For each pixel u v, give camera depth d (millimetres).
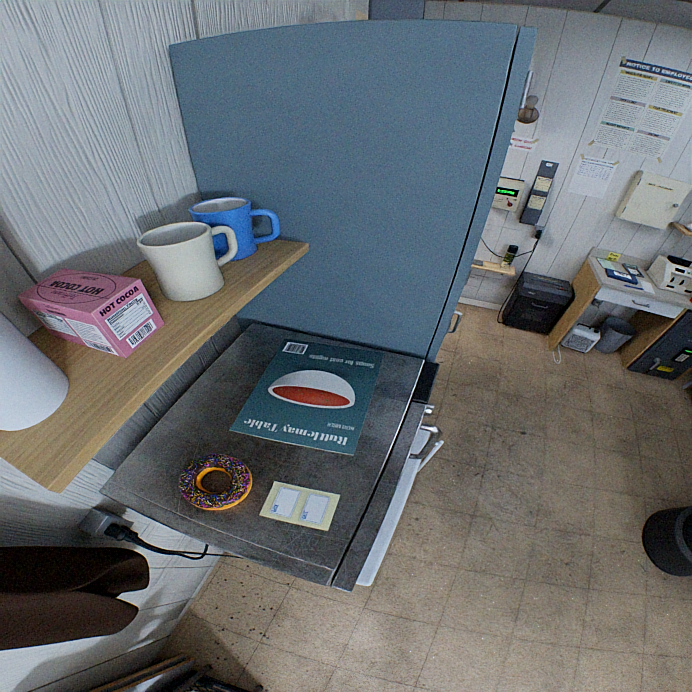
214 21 349
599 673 749
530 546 1228
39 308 292
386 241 500
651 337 1852
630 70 1019
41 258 332
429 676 819
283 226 534
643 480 1431
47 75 226
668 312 1635
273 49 296
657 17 750
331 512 434
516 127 1480
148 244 361
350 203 463
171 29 305
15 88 209
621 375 2040
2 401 215
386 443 526
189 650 875
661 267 1637
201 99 374
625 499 1359
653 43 879
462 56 257
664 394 1893
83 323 284
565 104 1282
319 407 577
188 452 503
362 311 644
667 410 1787
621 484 1428
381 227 482
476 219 424
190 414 562
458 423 1779
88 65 254
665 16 721
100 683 549
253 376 634
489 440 1689
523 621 965
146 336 340
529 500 1409
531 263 2164
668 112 1101
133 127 358
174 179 472
